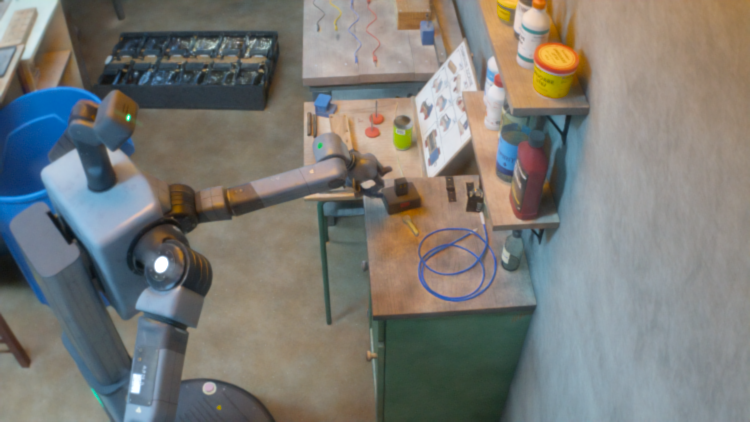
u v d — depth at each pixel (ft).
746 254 2.957
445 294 6.765
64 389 9.044
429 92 8.720
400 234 7.226
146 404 4.252
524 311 6.830
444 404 8.081
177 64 12.876
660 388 3.922
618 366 4.614
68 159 4.881
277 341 9.687
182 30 14.382
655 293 4.006
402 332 6.919
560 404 5.972
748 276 2.941
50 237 4.593
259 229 10.952
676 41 3.529
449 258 7.039
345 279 10.378
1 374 9.116
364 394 9.194
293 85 13.171
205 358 9.478
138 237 4.606
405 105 8.992
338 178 6.258
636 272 4.292
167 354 4.371
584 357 5.333
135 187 4.707
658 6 3.699
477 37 8.836
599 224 4.939
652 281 4.047
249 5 14.957
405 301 6.710
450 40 9.358
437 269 6.952
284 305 10.070
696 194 3.444
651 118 3.951
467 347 7.214
